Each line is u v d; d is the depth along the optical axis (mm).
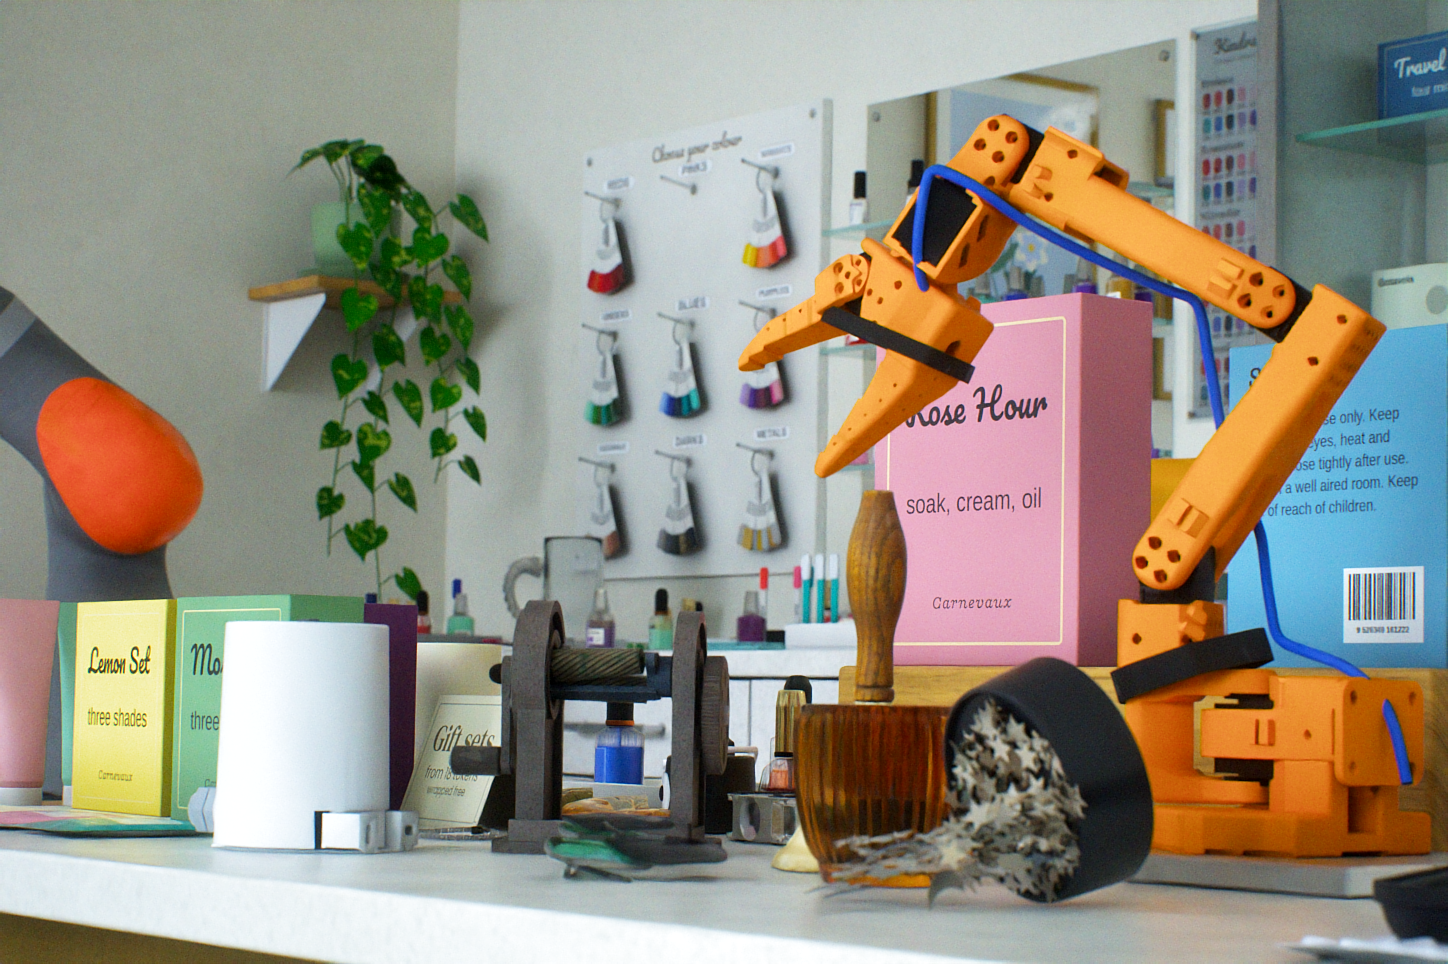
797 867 1267
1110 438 1579
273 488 4851
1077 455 1564
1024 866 1076
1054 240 1324
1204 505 1270
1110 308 1582
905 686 1631
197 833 1477
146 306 4730
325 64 4939
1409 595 1437
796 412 4307
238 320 4825
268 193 4866
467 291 4736
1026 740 1065
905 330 1335
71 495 3494
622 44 4722
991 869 1084
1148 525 1595
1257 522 1320
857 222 4153
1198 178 3741
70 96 4667
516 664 1389
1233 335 3682
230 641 1371
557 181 4842
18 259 4605
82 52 4682
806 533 4276
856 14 4280
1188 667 1271
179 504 3504
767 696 3624
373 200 4667
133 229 4721
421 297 4693
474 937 1042
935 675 1613
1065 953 875
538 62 4902
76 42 4676
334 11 4953
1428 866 1184
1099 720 1061
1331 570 1478
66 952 1417
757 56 4453
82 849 1343
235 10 4844
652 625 3935
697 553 4471
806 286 4305
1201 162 3738
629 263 4644
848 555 1297
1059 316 1579
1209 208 3724
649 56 4664
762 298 4382
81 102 4677
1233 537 1314
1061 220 1310
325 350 4918
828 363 4287
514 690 1389
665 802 1622
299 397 4885
